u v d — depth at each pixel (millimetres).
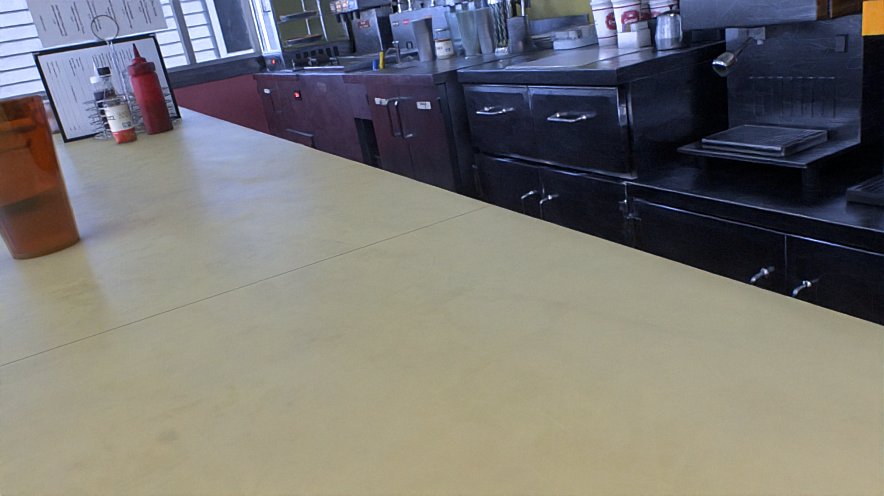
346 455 277
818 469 225
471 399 300
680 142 1759
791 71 1544
